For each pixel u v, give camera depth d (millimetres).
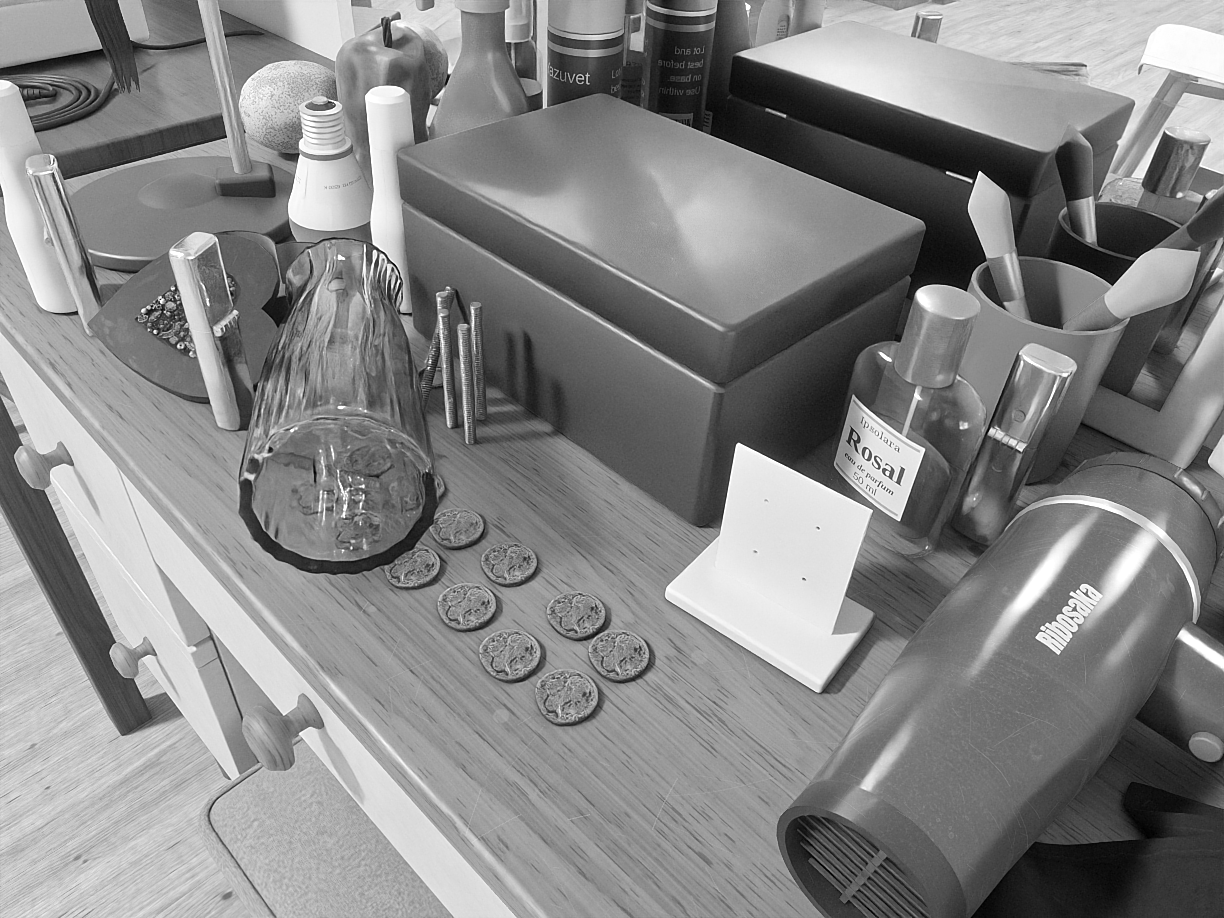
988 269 472
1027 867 316
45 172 481
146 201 640
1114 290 416
